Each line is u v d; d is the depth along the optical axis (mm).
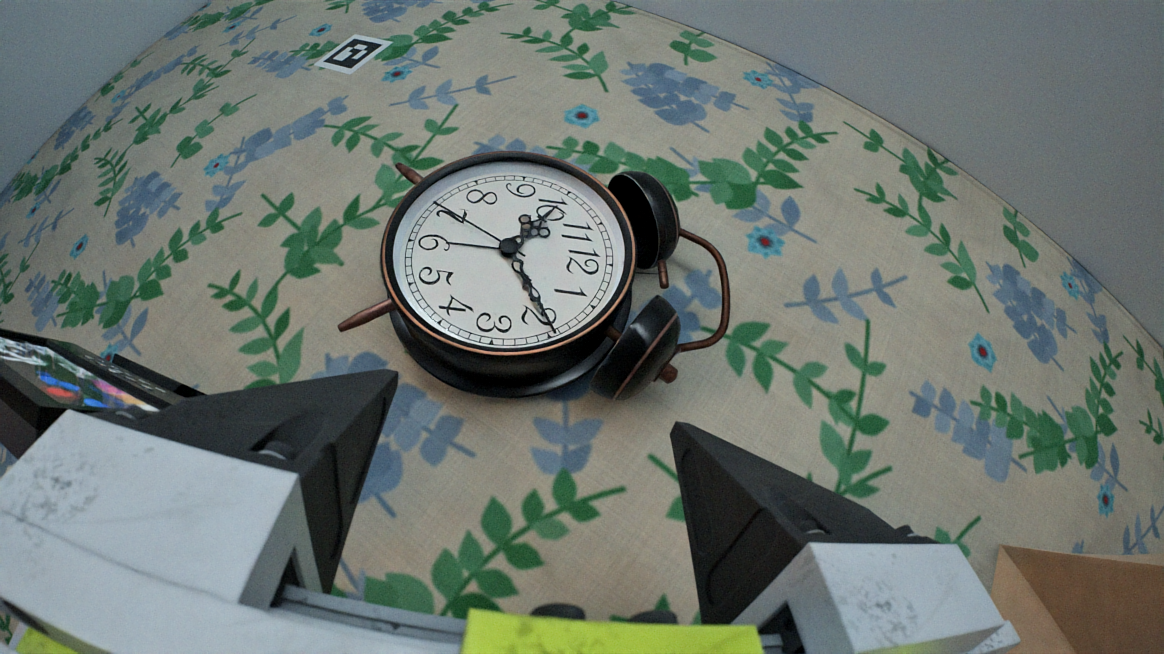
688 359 240
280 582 57
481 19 368
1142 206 184
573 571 205
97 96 401
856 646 52
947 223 271
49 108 362
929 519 202
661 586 200
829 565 64
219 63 382
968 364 232
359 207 286
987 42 203
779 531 76
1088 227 233
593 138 300
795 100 316
